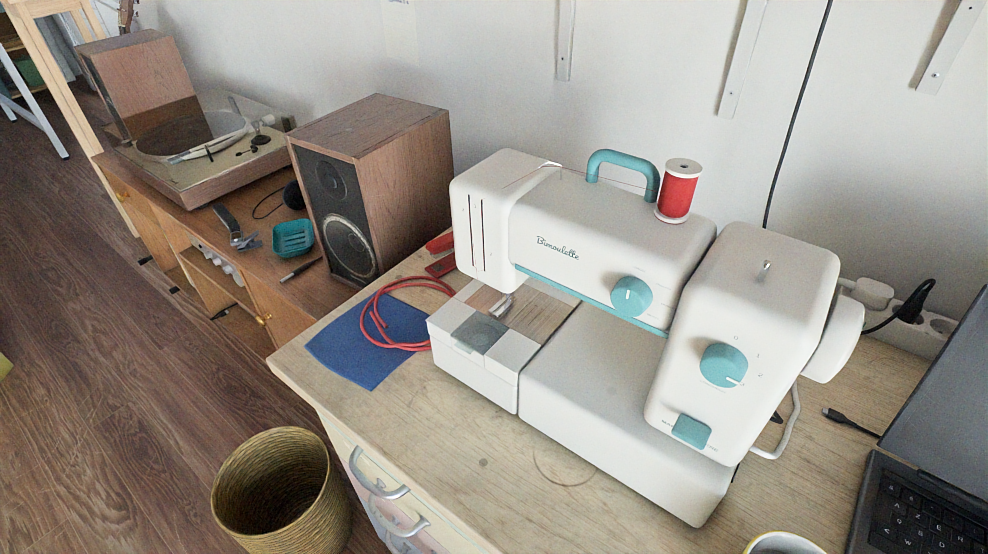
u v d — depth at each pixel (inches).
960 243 23.96
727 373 13.13
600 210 16.23
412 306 28.22
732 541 17.95
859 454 20.47
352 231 32.36
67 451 52.63
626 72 30.33
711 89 27.72
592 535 18.29
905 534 17.34
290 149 30.71
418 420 22.37
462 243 19.27
